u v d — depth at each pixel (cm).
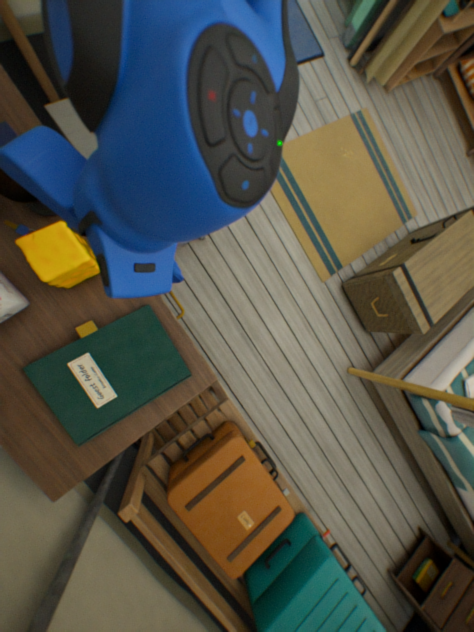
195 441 90.5
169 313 61.1
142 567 72.2
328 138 167.9
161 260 22.6
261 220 150.6
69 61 11.1
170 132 9.3
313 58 165.7
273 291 152.3
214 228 14.4
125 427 57.4
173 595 76.3
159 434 116.1
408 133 194.5
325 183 166.2
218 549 77.6
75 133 64.4
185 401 61.9
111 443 56.3
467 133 219.6
